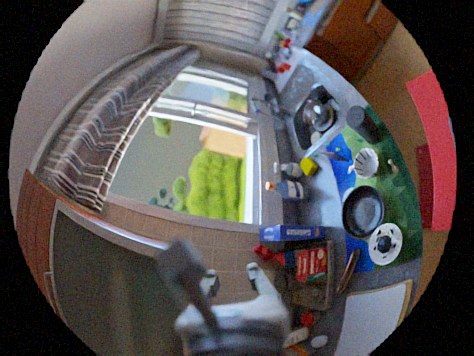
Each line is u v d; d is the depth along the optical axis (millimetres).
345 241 366
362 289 198
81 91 443
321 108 664
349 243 344
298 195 622
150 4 490
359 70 782
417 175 337
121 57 738
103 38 361
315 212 573
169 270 61
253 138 993
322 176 579
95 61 452
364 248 274
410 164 416
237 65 1422
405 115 416
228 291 437
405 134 453
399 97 433
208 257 490
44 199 93
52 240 75
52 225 90
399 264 111
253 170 856
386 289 103
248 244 561
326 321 237
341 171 469
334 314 231
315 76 667
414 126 335
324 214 515
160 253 70
